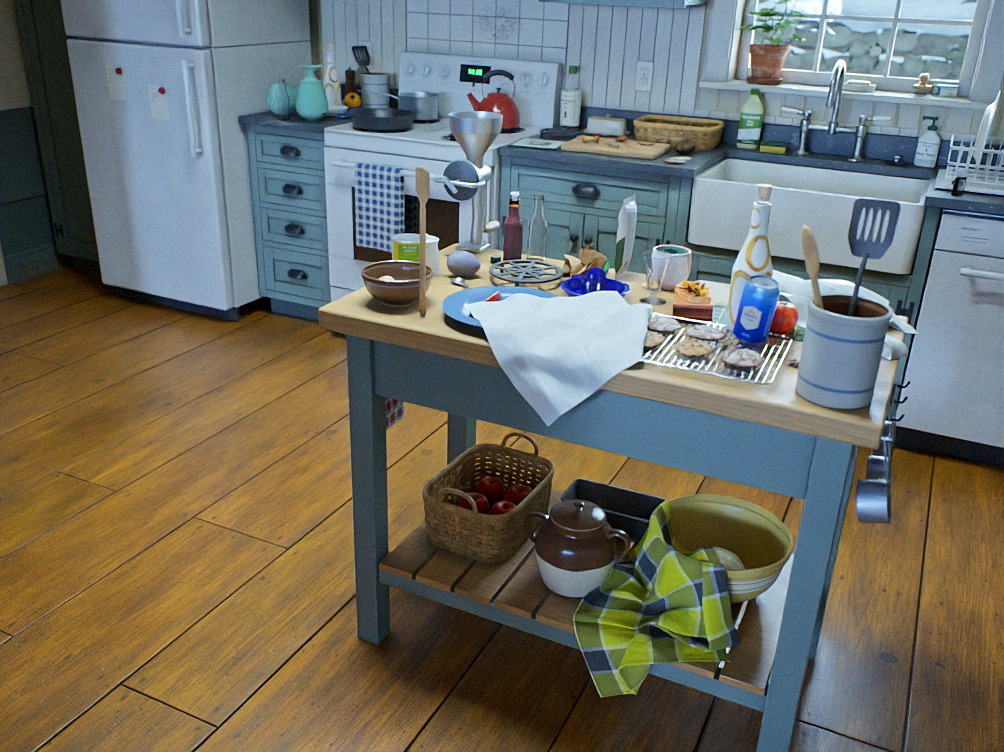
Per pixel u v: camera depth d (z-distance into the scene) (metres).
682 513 2.180
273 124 3.872
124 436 3.187
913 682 2.187
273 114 4.016
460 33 4.034
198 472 2.978
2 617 2.293
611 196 3.380
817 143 3.544
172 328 4.141
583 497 2.403
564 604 2.027
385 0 4.132
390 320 1.847
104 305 4.385
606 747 1.970
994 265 2.895
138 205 4.136
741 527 2.173
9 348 3.866
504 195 3.560
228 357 3.855
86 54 3.956
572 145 3.404
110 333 4.061
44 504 2.772
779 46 3.496
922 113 3.377
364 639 2.254
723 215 3.196
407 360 1.914
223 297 4.110
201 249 4.064
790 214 3.097
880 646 2.302
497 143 3.539
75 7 3.891
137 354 3.853
